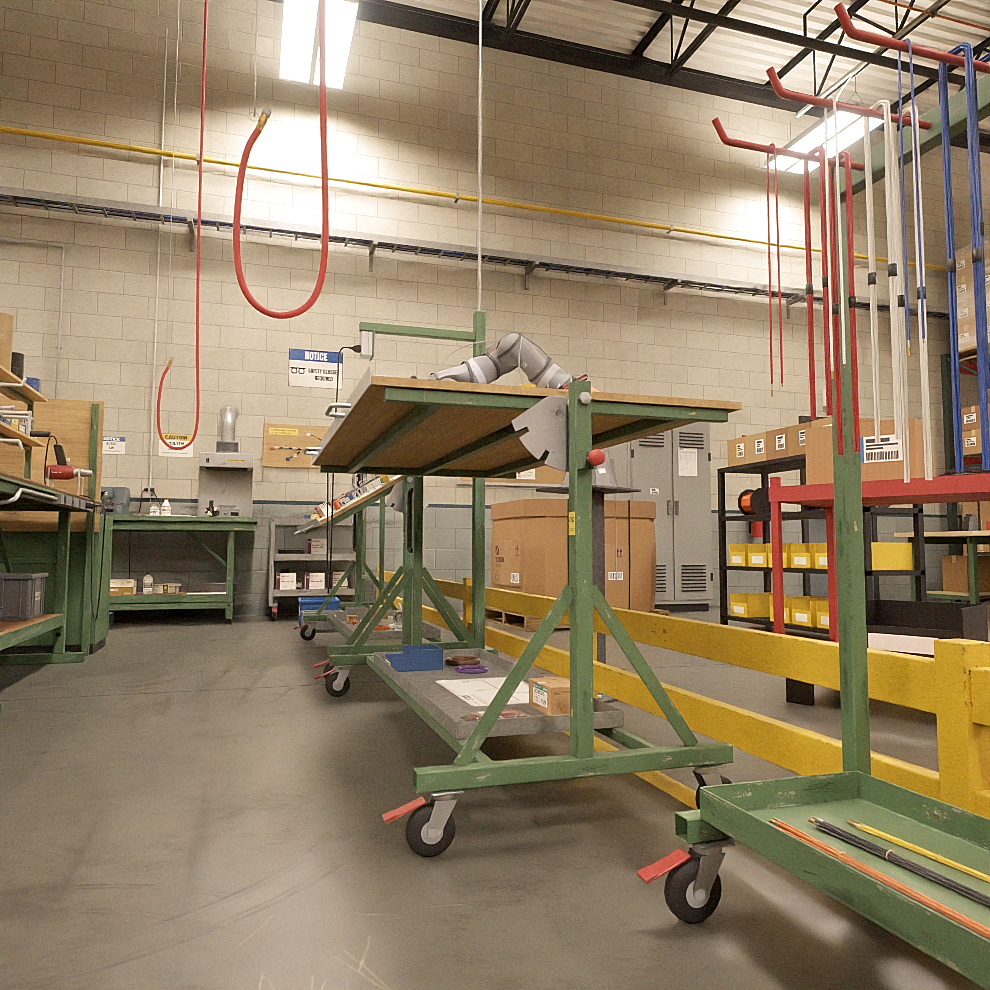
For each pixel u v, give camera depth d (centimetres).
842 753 136.4
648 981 105.8
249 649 455.3
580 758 157.9
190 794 186.0
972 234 102.4
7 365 358.6
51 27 664.4
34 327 643.8
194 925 121.2
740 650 183.5
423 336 347.1
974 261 101.6
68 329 651.6
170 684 336.9
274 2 725.7
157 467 665.4
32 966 109.2
